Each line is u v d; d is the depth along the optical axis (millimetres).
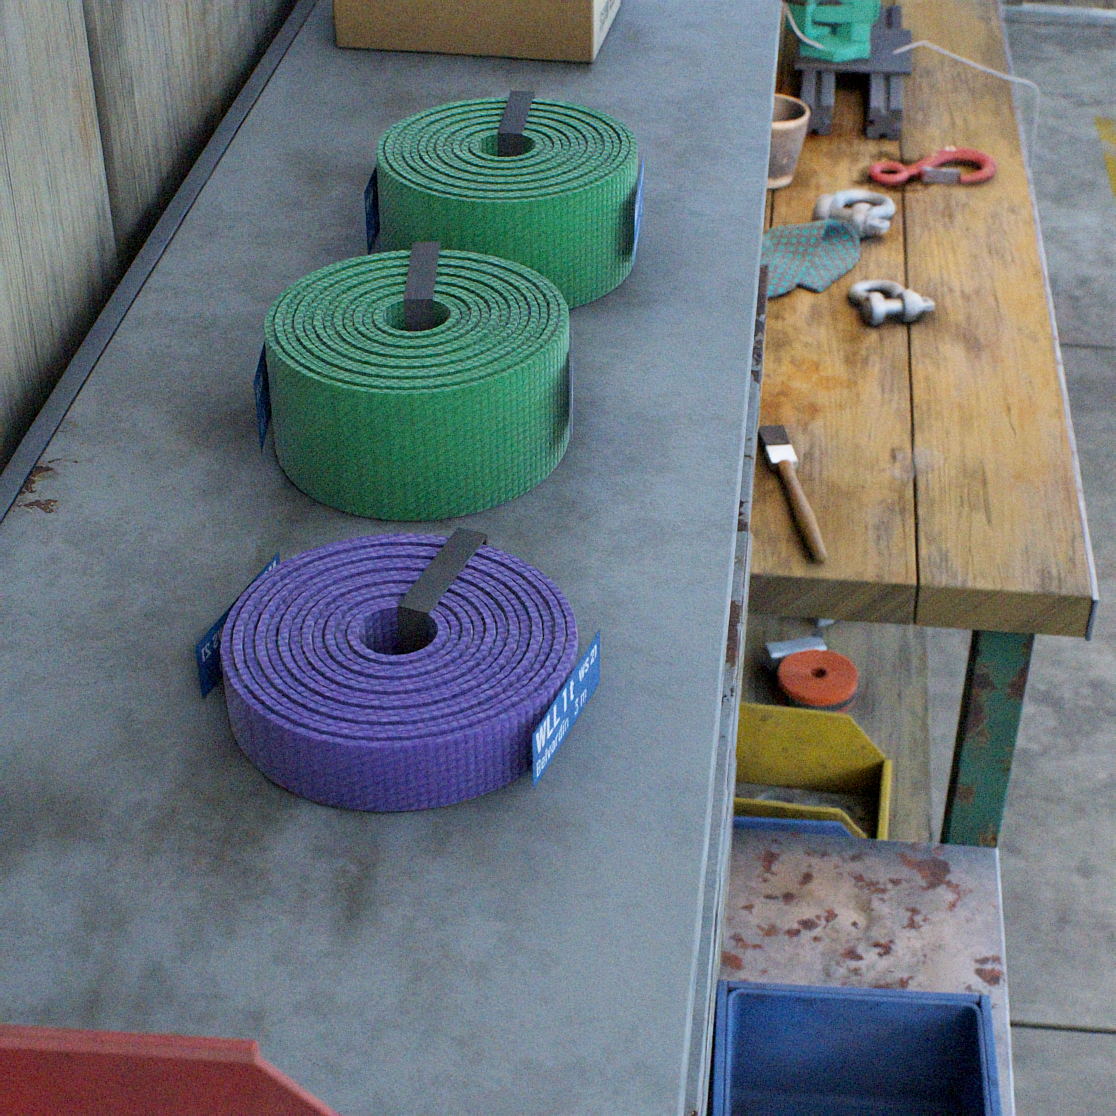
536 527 801
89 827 666
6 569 782
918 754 2553
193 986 610
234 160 1079
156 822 668
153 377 897
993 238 2208
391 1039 594
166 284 967
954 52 2641
